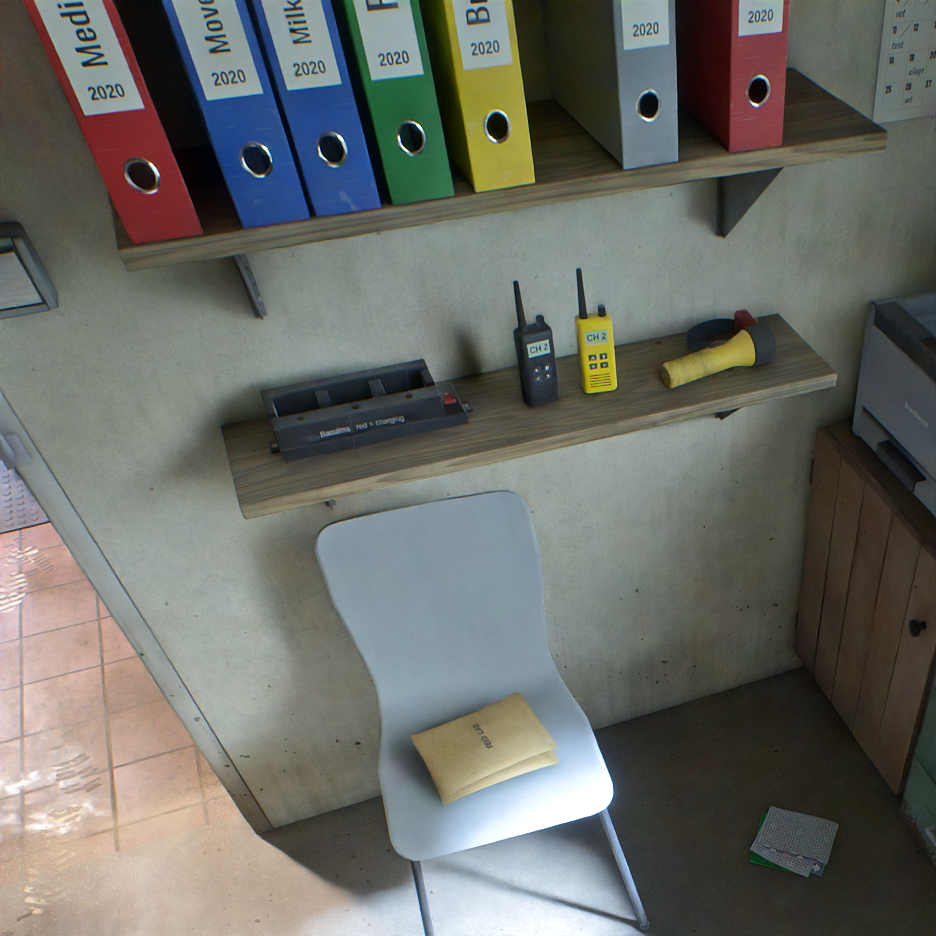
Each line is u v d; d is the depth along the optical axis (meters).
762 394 1.578
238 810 2.231
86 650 2.545
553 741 1.717
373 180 1.095
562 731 1.782
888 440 1.798
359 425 1.432
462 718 1.738
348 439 1.442
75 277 1.283
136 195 1.020
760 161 1.243
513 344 1.586
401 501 1.717
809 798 2.269
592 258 1.534
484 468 1.734
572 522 1.898
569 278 1.543
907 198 1.671
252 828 2.170
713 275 1.635
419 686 1.807
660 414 1.529
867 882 2.129
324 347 1.473
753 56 1.156
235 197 1.055
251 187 1.054
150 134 0.987
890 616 1.915
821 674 2.334
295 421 1.402
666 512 1.972
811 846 2.155
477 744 1.693
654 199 1.504
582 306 1.453
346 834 2.193
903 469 1.743
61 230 1.240
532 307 1.554
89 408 1.407
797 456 2.000
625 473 1.862
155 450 1.487
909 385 1.684
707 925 2.058
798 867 2.136
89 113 0.956
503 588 1.763
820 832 2.178
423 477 1.448
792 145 1.247
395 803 1.672
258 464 1.431
